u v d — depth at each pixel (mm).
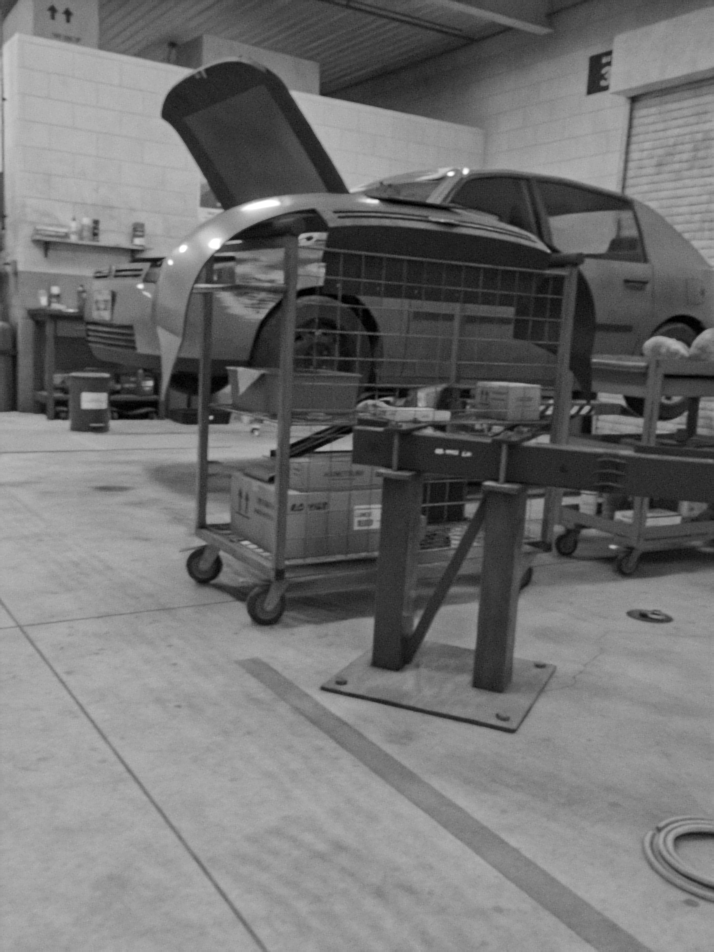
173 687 2323
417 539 2487
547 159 9496
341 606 3069
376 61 11809
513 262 3036
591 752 2091
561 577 3602
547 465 2258
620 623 3058
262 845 1647
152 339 4379
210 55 8789
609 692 2453
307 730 2119
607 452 2200
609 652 2767
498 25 10049
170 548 3711
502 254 2999
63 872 1539
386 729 2148
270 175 5136
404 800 1831
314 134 4454
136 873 1546
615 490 2204
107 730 2065
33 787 1805
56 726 2072
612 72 8352
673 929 1482
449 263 2899
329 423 2792
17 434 6805
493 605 2342
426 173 5262
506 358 5119
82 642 2604
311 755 1998
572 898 1544
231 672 2442
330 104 9237
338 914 1468
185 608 2957
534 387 3171
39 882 1510
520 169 9837
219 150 5338
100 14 10685
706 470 2141
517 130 9855
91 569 3346
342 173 9432
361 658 2558
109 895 1485
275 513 2729
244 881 1540
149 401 8487
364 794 1845
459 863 1626
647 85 8079
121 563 3448
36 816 1703
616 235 8717
